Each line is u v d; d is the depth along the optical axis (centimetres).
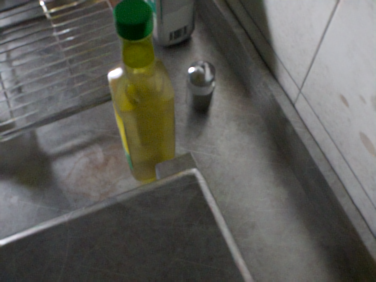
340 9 39.2
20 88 63.0
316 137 52.1
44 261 34.1
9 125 60.0
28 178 56.3
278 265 51.9
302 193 56.5
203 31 69.1
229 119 61.5
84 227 35.6
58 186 55.9
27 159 57.6
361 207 47.7
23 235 35.2
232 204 55.5
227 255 34.9
